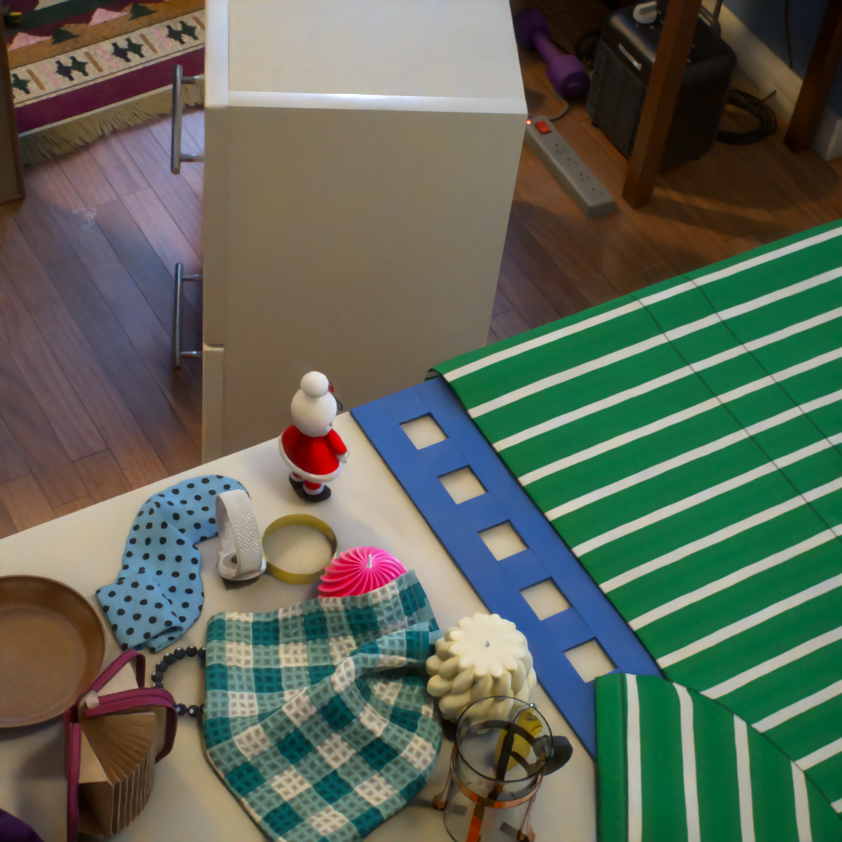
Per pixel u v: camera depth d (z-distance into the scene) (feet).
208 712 4.782
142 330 9.029
